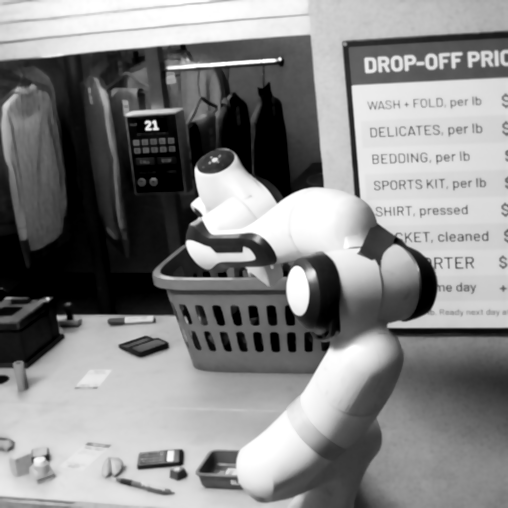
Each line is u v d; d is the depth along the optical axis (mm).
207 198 1841
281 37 5721
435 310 1976
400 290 1446
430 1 1824
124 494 2005
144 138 4073
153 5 2158
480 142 1861
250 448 1589
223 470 2053
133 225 6294
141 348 2736
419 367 2032
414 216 1933
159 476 2065
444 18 1826
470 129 1859
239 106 4110
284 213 1584
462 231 1917
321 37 1894
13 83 5423
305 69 5739
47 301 2844
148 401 2432
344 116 1926
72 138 5545
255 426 2248
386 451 2103
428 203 1919
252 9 2116
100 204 5010
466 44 1817
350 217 1484
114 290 6425
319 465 1561
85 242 6415
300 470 1562
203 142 4025
